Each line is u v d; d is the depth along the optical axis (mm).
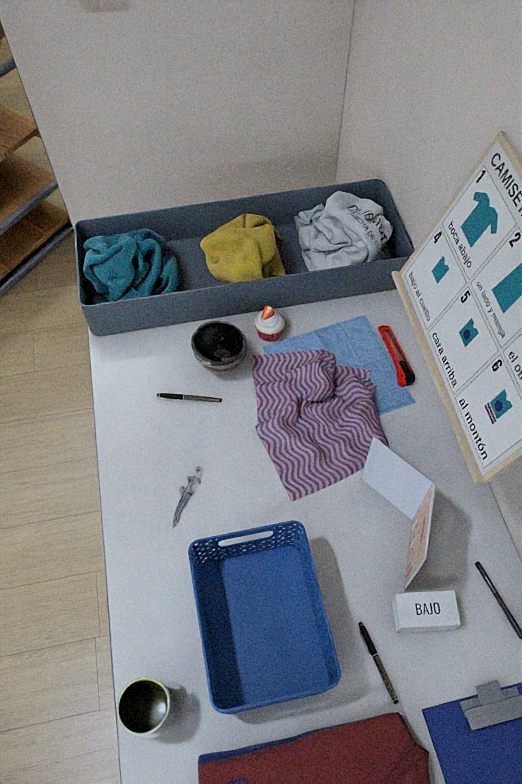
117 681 1084
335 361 1407
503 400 968
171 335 1454
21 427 2183
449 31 1114
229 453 1302
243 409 1355
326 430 1326
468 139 1113
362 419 1301
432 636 1121
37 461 2118
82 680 1776
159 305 1399
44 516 2020
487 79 1017
